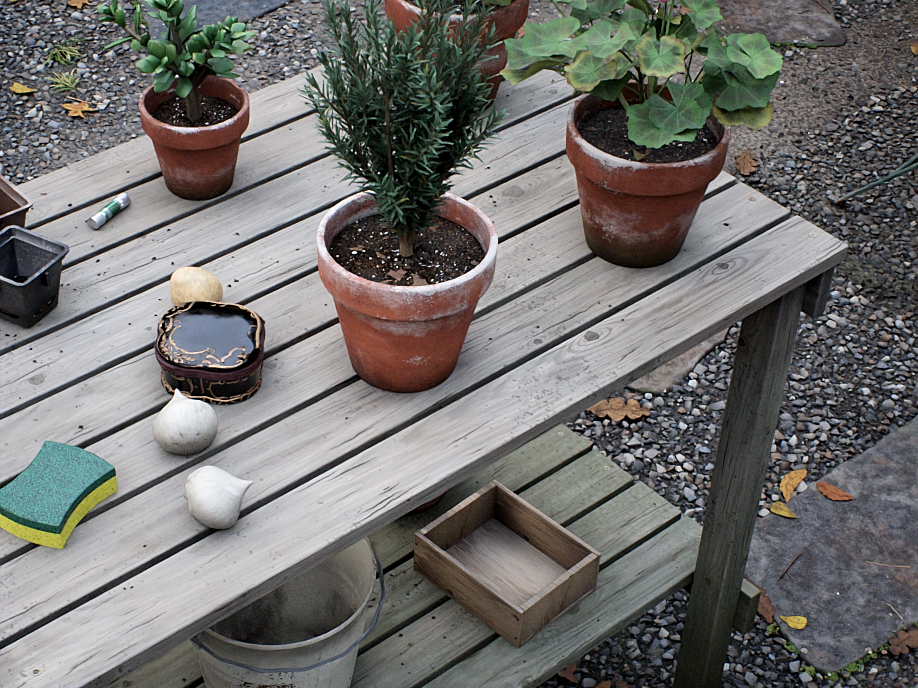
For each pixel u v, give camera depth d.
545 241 1.771
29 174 3.236
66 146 3.303
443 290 1.480
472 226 1.570
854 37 3.725
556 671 2.004
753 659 2.409
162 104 1.794
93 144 3.317
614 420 2.757
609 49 1.539
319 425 1.549
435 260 1.542
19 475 1.450
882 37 3.729
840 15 3.804
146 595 1.390
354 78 1.427
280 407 1.566
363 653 1.998
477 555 2.112
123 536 1.438
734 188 1.855
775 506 2.620
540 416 1.568
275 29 3.669
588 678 2.365
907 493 2.656
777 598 2.483
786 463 2.703
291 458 1.516
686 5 1.640
